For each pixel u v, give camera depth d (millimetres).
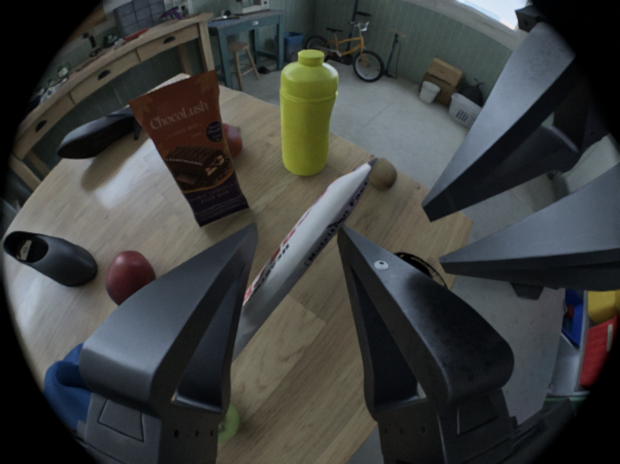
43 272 176
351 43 2548
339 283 273
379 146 1683
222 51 1514
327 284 271
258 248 285
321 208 78
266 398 203
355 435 188
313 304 258
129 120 353
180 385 57
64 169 330
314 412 200
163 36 956
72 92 671
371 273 64
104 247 260
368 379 66
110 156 350
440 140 1845
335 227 79
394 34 2114
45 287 207
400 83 2372
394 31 1943
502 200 532
